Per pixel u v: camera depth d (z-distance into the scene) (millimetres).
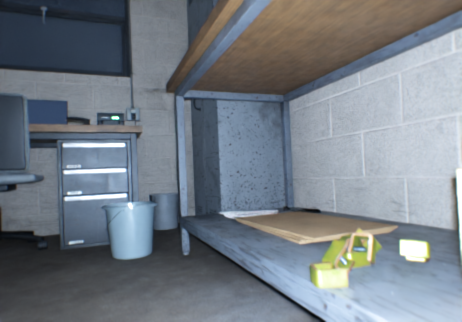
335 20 946
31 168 2347
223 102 1846
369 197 1369
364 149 1387
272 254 785
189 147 2781
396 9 896
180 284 1173
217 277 1234
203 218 1488
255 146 1909
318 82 1533
